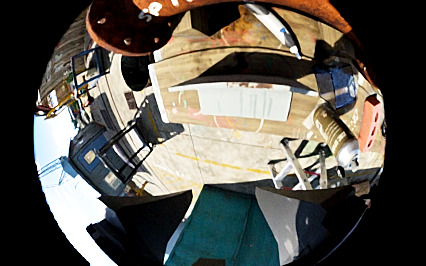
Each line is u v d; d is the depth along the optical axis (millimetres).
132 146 2855
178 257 993
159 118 1564
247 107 252
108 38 58
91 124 4204
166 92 317
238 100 250
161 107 364
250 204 1820
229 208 1834
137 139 1913
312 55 118
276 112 230
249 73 209
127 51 99
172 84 292
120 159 4254
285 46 139
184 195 81
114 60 1138
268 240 1140
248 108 253
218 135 1353
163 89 314
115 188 3781
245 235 1366
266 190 63
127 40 89
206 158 1731
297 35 108
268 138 1119
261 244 1116
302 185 616
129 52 103
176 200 70
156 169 3113
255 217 1623
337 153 91
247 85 126
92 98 2392
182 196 78
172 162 2293
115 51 85
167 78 285
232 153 1457
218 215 1742
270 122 259
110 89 1648
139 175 5538
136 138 1908
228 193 2112
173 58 240
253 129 291
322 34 62
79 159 2022
